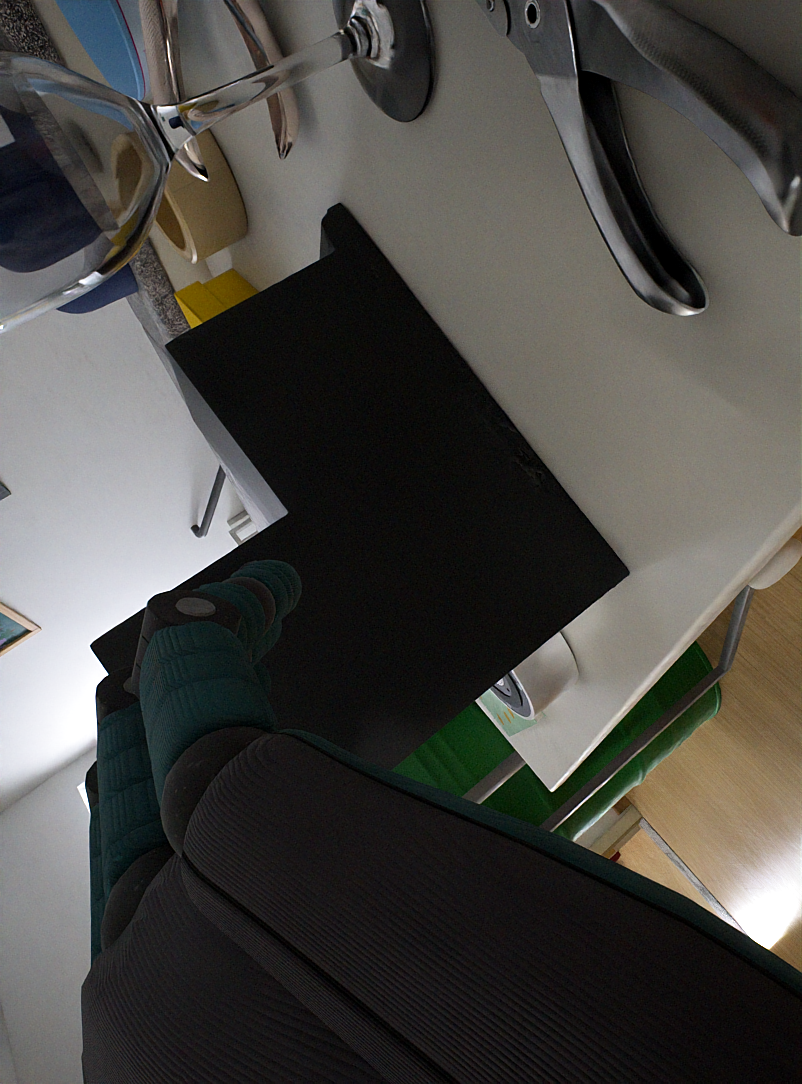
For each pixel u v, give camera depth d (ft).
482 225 0.825
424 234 0.946
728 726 6.301
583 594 1.001
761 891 8.061
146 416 7.104
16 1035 9.533
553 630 0.980
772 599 4.684
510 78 0.654
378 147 0.914
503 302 0.883
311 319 1.031
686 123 0.534
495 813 0.212
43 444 6.561
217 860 0.202
